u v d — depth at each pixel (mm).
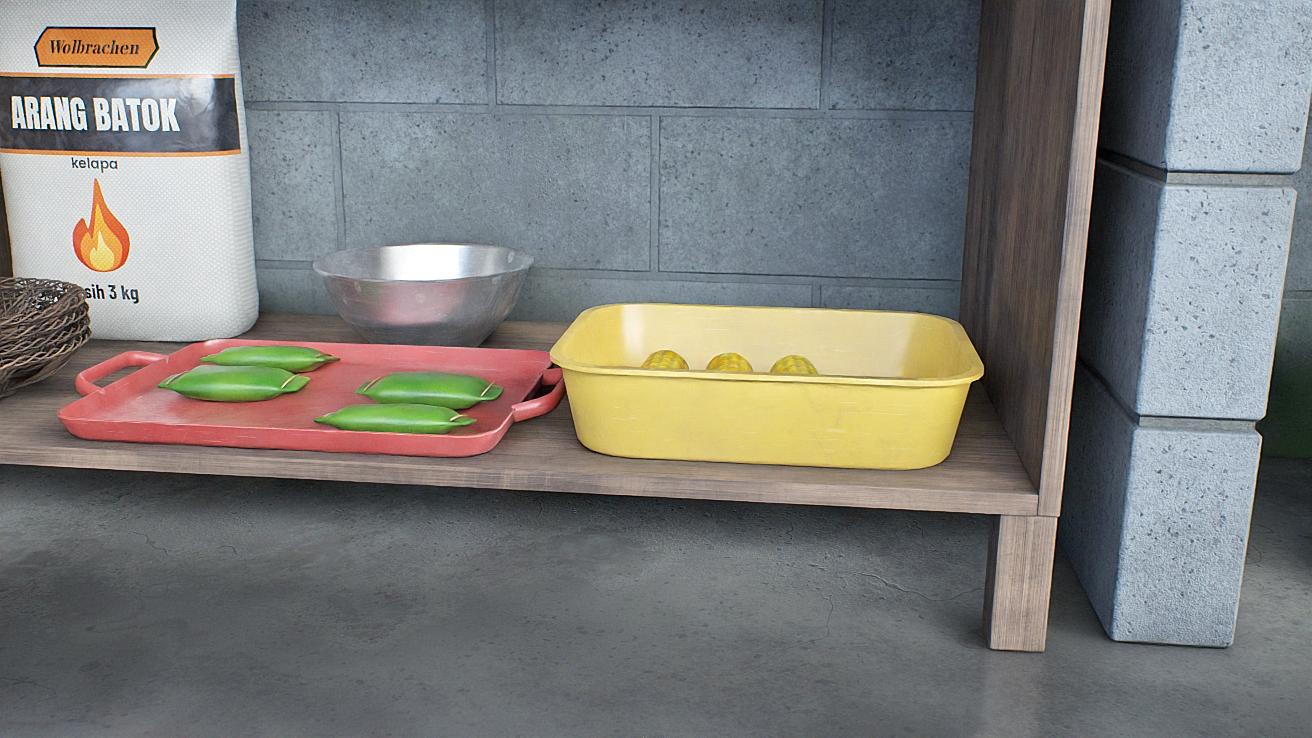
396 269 1521
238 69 1411
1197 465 980
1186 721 910
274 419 1137
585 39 1467
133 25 1379
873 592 1119
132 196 1385
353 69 1510
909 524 1278
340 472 1042
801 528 1265
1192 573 1003
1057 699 939
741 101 1463
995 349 1211
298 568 1160
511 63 1485
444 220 1544
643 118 1482
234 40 1393
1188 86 909
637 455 1045
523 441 1093
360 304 1336
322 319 1560
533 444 1086
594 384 1024
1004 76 1221
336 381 1265
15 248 1437
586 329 1178
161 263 1402
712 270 1519
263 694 937
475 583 1131
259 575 1144
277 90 1528
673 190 1500
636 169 1499
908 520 1288
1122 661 998
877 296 1503
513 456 1054
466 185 1529
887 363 1228
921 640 1030
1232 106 909
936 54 1424
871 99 1445
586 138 1497
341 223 1561
